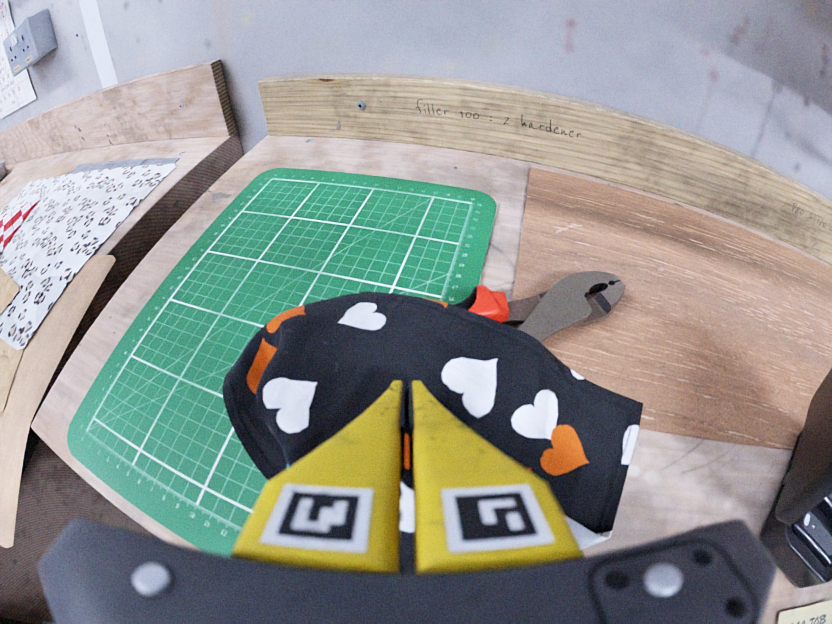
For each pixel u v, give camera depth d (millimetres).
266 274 255
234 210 305
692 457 169
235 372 194
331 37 315
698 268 256
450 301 236
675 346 212
